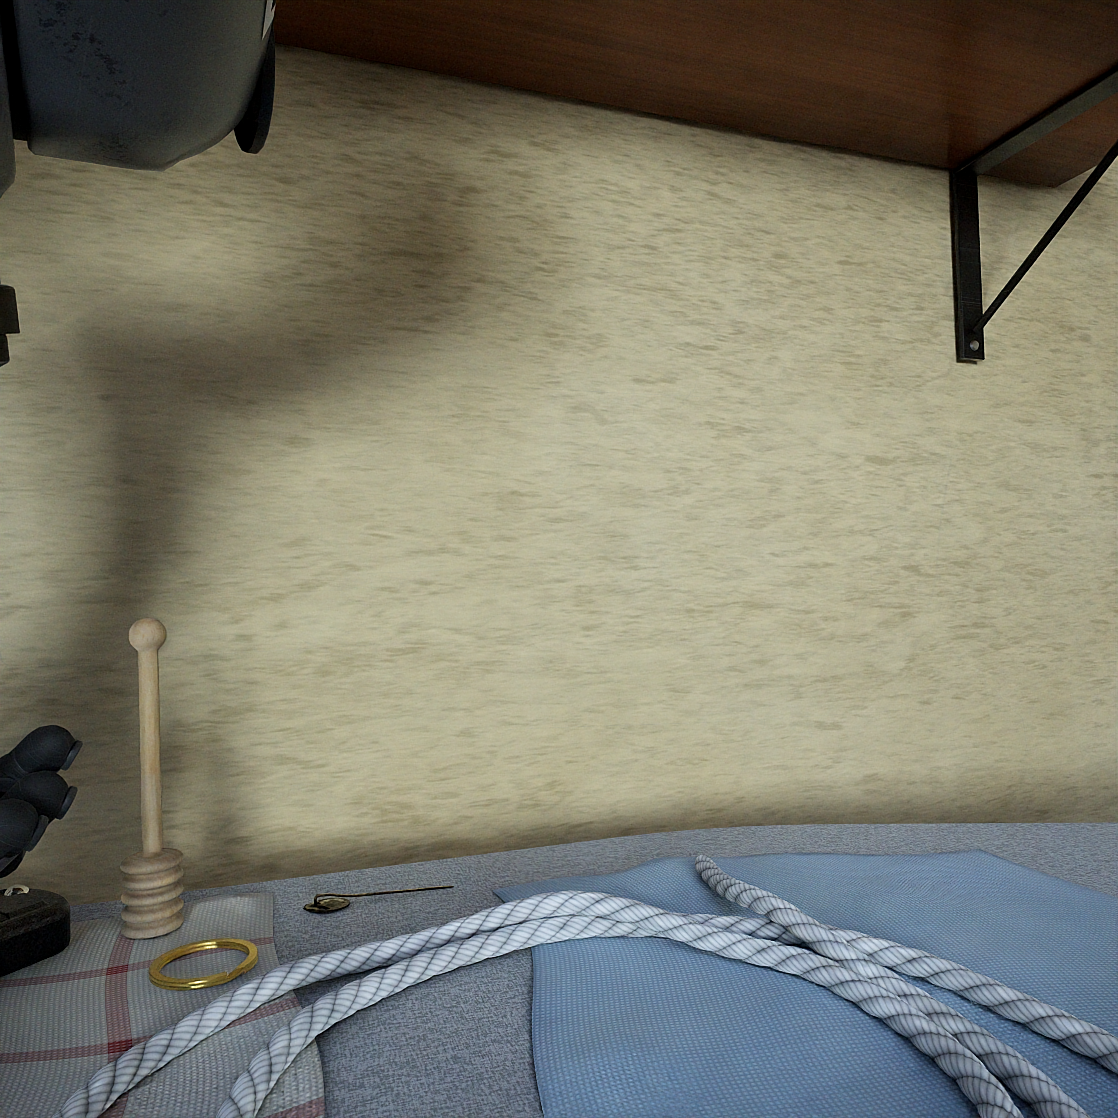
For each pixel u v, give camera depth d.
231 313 0.439
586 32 0.443
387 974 0.239
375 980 0.235
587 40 0.450
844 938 0.254
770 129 0.541
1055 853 0.356
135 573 0.419
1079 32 0.451
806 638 0.547
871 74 0.485
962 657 0.588
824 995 0.232
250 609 0.436
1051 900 0.301
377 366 0.463
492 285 0.487
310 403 0.450
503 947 0.264
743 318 0.542
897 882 0.323
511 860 0.362
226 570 0.433
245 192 0.444
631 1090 0.191
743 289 0.543
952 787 0.580
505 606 0.481
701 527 0.525
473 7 0.422
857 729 0.557
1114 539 0.642
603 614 0.501
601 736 0.497
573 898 0.274
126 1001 0.239
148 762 0.291
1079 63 0.478
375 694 0.455
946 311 0.597
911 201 0.592
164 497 0.425
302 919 0.300
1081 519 0.631
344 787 0.447
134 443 0.421
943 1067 0.193
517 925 0.270
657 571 0.513
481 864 0.357
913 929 0.278
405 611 0.462
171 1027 0.210
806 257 0.560
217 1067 0.205
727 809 0.522
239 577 0.435
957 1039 0.203
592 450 0.503
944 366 0.595
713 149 0.540
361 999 0.228
